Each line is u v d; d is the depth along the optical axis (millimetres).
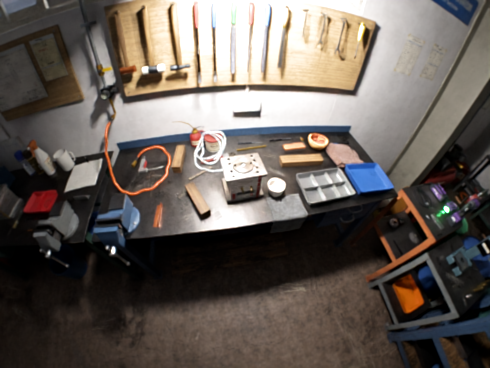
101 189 1425
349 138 1464
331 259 1671
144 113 1063
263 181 1094
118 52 729
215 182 1065
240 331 1249
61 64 665
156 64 837
